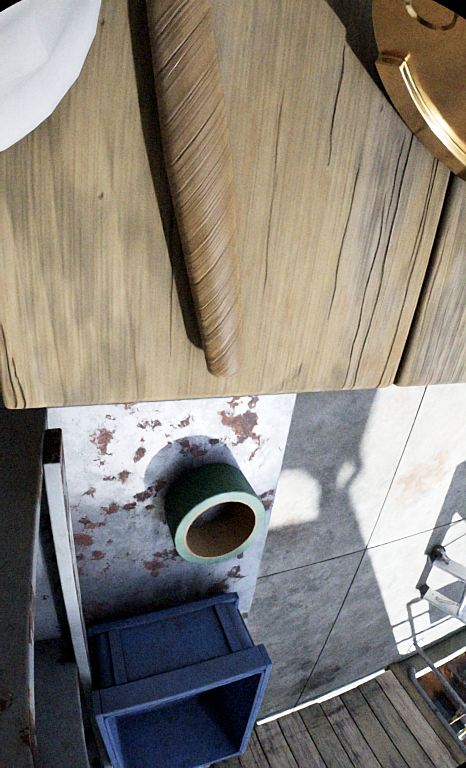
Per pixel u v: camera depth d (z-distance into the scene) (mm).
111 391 116
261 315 122
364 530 1843
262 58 90
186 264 98
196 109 77
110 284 102
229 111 93
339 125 104
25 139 81
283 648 2115
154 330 113
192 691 374
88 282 100
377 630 2505
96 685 387
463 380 175
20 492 216
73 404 114
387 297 137
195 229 91
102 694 358
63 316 102
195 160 82
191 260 96
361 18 92
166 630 441
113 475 365
